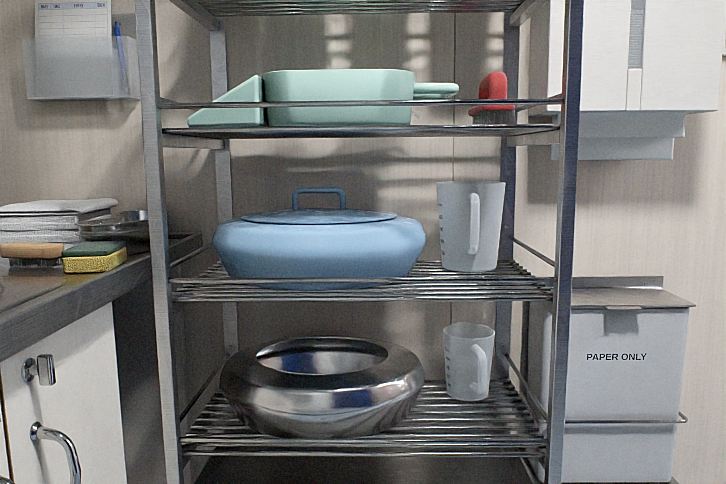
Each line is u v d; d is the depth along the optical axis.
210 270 1.017
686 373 1.149
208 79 1.085
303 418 0.857
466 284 0.894
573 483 1.058
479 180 1.101
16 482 0.582
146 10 0.737
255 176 1.111
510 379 1.160
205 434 0.914
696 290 1.123
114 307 1.140
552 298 0.808
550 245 1.116
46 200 1.087
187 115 1.096
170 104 0.761
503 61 1.062
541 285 0.890
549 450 0.817
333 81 0.775
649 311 0.999
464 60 1.068
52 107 1.100
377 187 1.108
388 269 0.862
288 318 1.152
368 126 0.779
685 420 1.020
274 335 1.159
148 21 0.739
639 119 1.002
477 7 0.990
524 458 1.153
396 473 0.992
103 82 1.067
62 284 0.720
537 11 1.007
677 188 1.093
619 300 1.023
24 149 1.114
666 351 1.010
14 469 0.579
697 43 0.934
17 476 0.584
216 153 1.102
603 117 1.002
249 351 1.014
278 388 0.866
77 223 0.895
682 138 1.079
